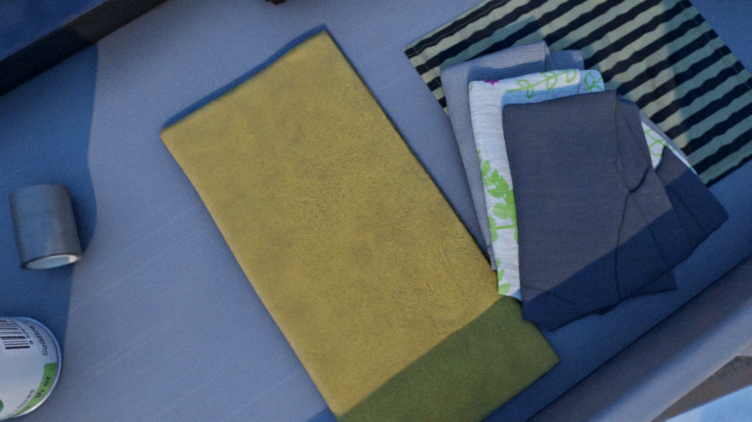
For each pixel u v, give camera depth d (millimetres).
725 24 432
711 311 341
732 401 447
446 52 425
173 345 381
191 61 424
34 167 407
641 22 431
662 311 386
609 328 384
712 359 312
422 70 422
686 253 390
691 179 400
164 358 379
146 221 399
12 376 327
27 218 362
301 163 402
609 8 433
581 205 375
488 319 379
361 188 398
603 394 328
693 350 314
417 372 372
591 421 307
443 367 372
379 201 396
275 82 413
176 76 422
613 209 376
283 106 410
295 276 384
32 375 346
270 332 383
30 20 428
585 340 382
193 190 403
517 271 381
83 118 415
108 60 424
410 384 370
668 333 354
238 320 384
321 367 371
